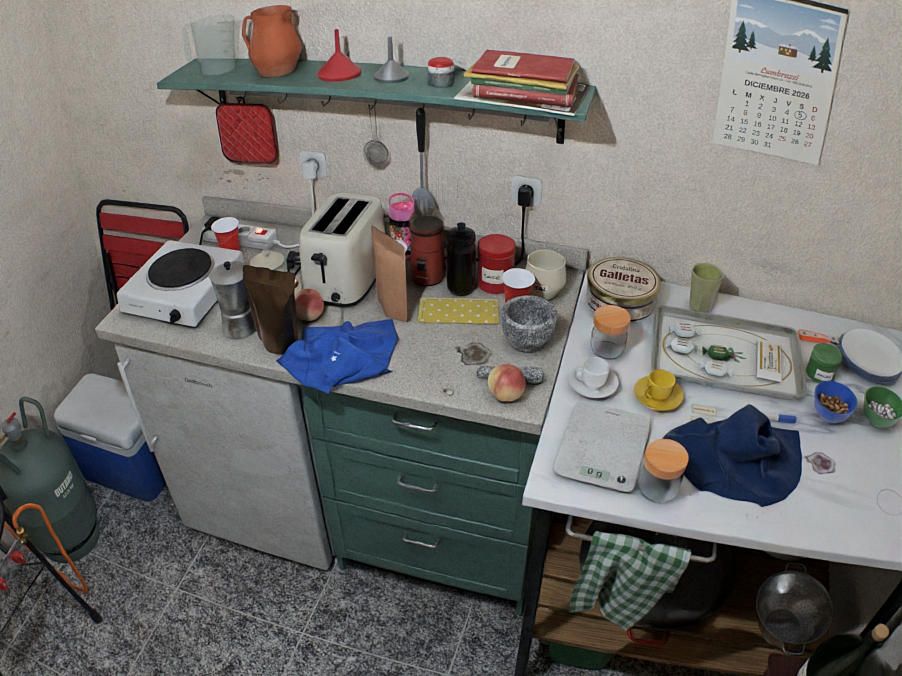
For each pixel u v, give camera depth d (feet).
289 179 7.194
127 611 7.284
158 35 6.525
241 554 7.928
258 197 7.442
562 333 6.068
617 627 6.329
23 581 7.454
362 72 5.979
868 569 5.910
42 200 7.495
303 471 6.609
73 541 7.482
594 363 5.570
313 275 6.212
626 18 5.301
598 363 5.561
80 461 8.396
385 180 6.894
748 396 5.475
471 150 6.446
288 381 5.820
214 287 5.775
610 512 4.702
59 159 7.614
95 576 7.598
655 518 4.650
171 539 8.049
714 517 4.630
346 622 7.308
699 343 5.939
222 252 6.650
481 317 6.211
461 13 5.670
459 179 6.664
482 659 6.979
